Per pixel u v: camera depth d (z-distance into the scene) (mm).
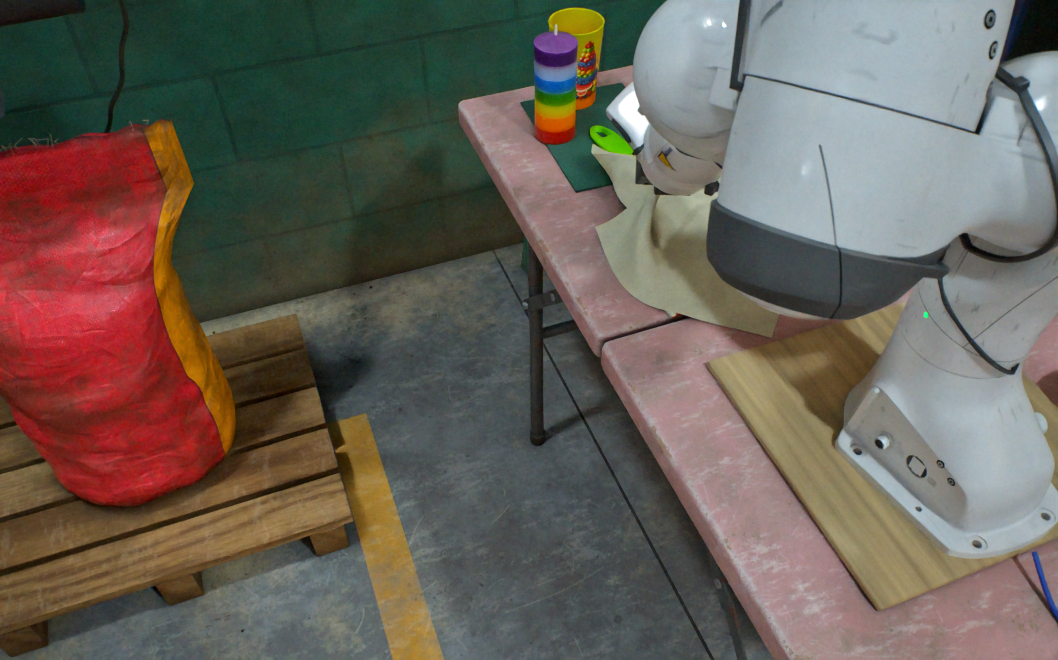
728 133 480
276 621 1512
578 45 1240
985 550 795
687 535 1632
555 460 1747
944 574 788
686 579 1570
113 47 1521
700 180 787
